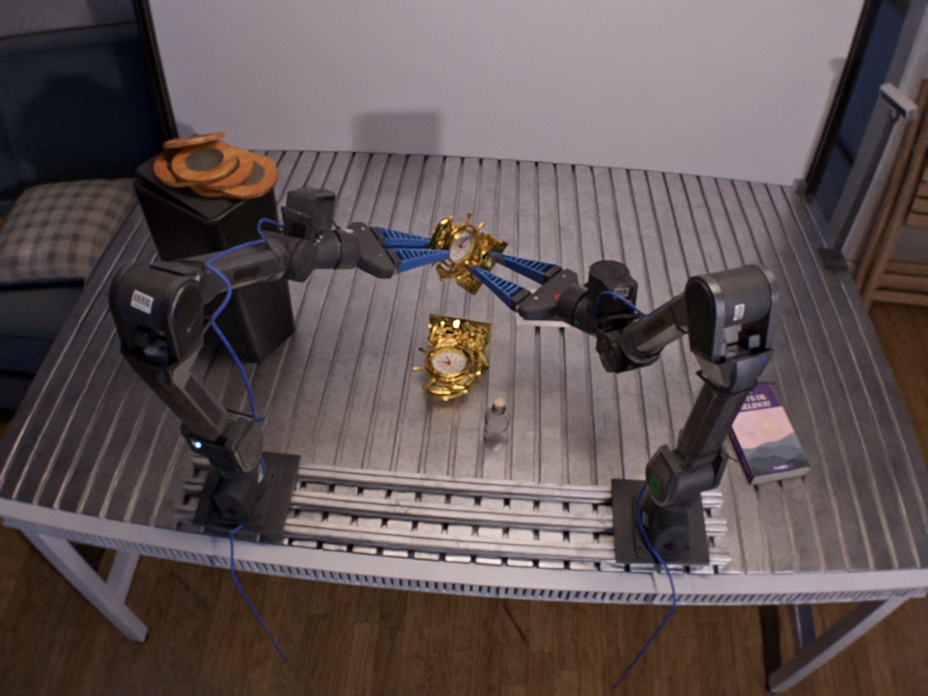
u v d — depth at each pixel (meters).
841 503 1.016
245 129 1.636
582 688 1.513
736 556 0.961
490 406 1.149
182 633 1.574
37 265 1.699
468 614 1.643
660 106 1.509
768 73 1.413
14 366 1.759
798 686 1.485
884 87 1.146
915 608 1.601
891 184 2.091
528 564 0.958
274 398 1.167
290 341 1.257
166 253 1.111
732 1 1.305
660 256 1.418
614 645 1.585
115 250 1.414
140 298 0.661
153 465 1.053
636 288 0.956
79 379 1.168
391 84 1.528
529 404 1.153
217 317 1.157
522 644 1.590
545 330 1.268
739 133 1.534
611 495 1.012
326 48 1.470
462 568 0.956
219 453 0.885
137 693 1.456
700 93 1.473
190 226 0.995
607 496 1.011
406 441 1.099
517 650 1.580
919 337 2.307
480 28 1.414
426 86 1.526
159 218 1.041
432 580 0.943
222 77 1.533
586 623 1.626
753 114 1.493
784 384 1.186
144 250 1.413
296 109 1.589
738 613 1.631
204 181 0.969
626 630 1.611
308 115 1.600
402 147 1.650
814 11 1.289
